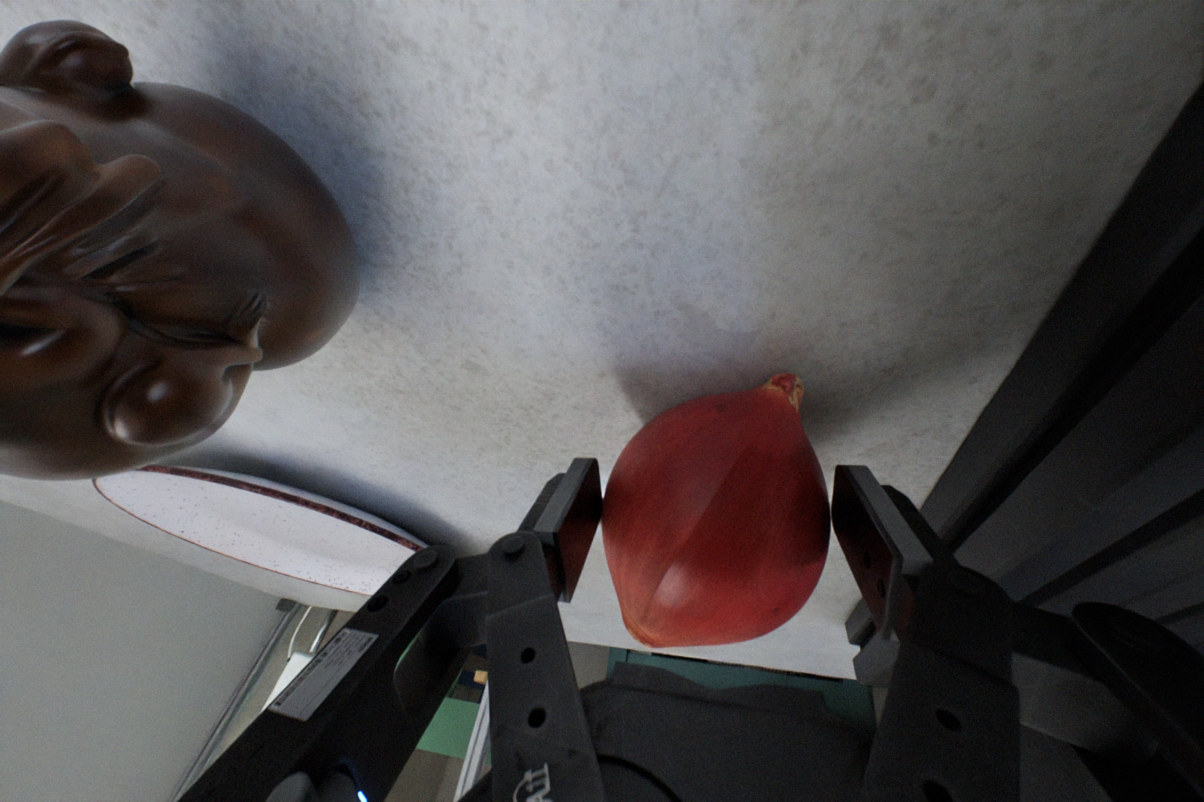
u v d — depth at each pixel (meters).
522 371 0.151
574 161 0.092
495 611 0.074
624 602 0.120
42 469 0.072
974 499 0.140
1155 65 0.067
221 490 0.283
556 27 0.075
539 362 0.146
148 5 0.082
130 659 0.544
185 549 0.517
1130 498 0.089
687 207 0.096
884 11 0.067
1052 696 0.062
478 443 0.197
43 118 0.057
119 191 0.058
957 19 0.067
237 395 0.095
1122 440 0.084
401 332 0.145
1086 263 0.090
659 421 0.125
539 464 0.203
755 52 0.074
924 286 0.102
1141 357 0.086
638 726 0.055
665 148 0.088
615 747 0.053
